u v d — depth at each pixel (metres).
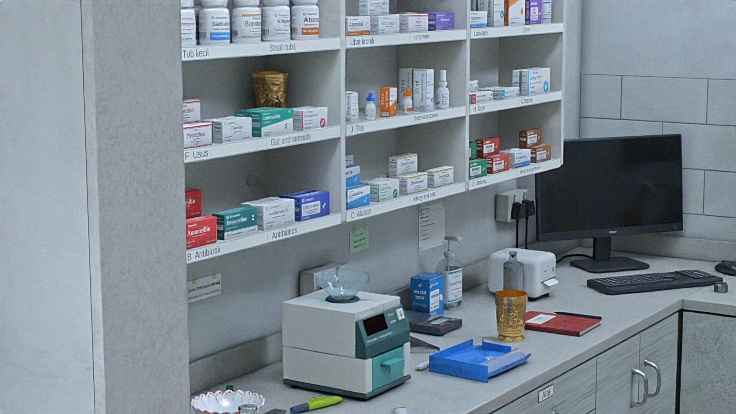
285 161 3.304
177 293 1.392
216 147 2.832
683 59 4.597
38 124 1.315
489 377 3.267
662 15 4.615
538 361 3.425
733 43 4.499
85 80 1.274
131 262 1.331
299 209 3.130
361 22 3.268
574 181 4.449
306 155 3.268
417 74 3.549
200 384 3.180
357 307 3.128
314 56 3.217
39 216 1.331
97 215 1.289
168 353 1.388
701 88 4.577
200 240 2.842
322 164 3.247
